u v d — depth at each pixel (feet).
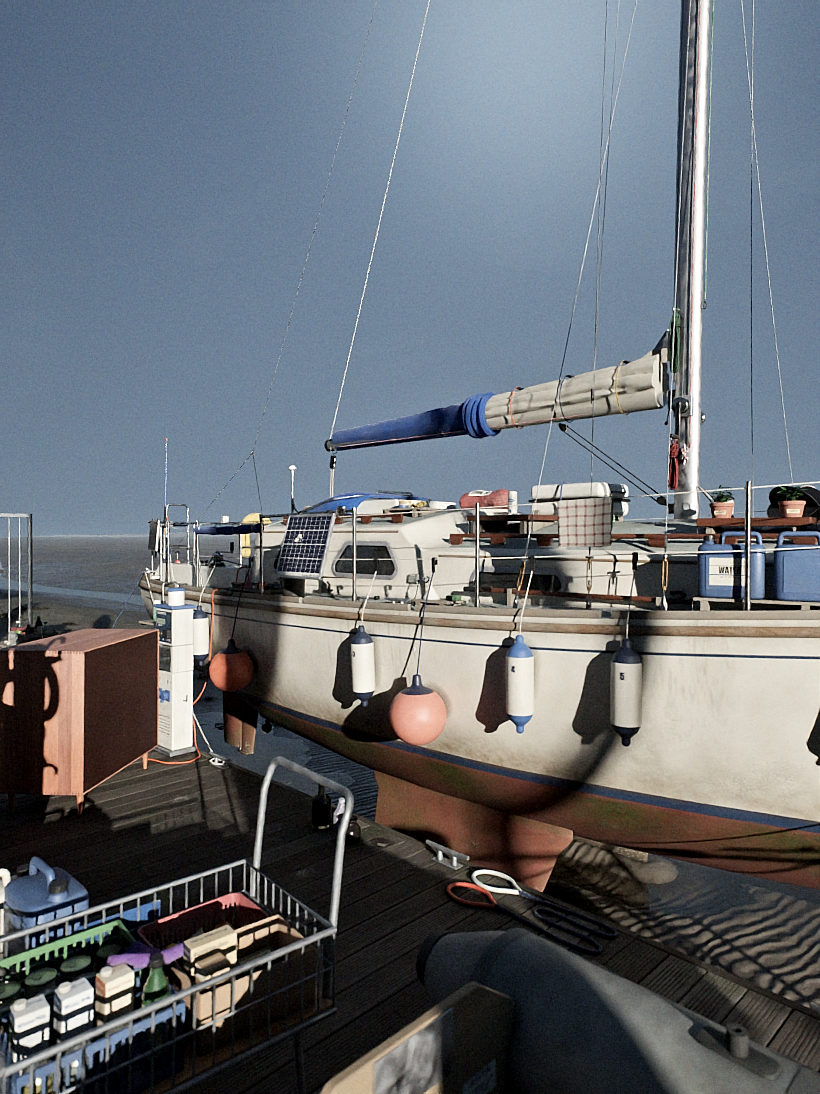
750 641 10.815
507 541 15.464
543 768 13.382
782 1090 4.538
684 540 13.207
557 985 5.540
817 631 10.367
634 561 11.891
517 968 5.766
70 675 13.978
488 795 15.129
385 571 17.152
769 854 12.405
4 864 12.192
